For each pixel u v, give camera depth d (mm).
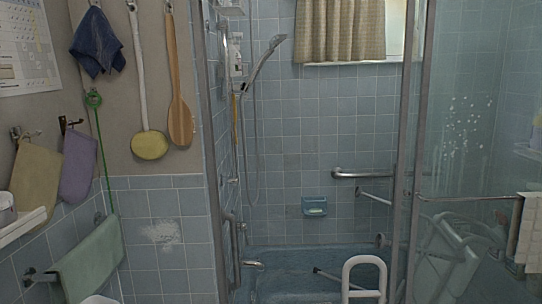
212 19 1251
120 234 1039
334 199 1904
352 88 1736
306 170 1859
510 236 1101
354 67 1707
